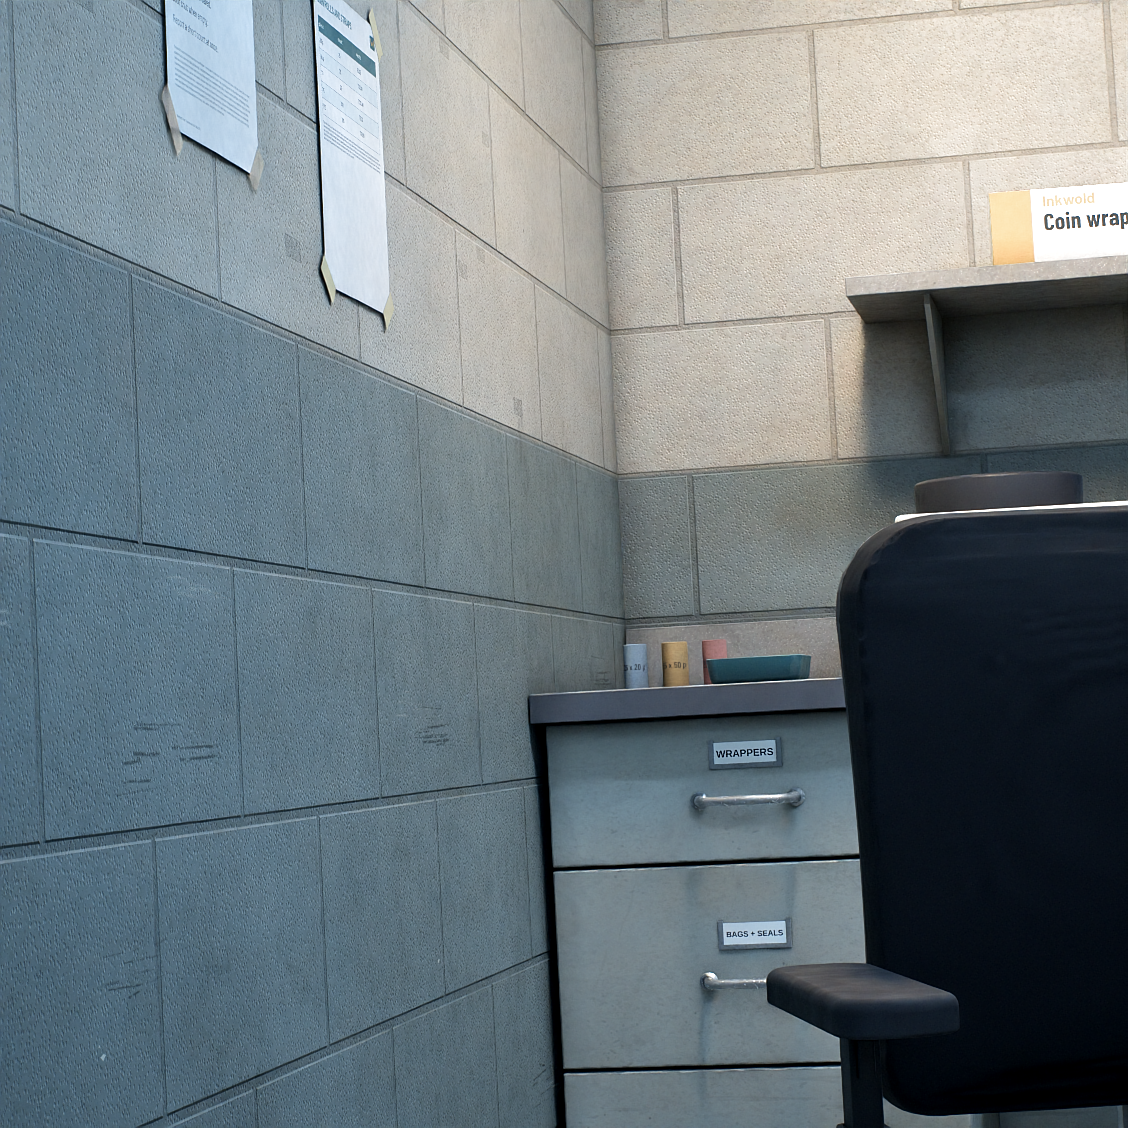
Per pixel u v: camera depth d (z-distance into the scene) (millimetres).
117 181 1947
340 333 2488
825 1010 1651
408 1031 2567
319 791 2336
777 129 3797
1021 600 1918
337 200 2495
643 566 3805
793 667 3170
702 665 3766
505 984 2964
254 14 2291
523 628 3164
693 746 3151
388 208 2683
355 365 2531
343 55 2546
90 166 1897
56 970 1749
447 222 2921
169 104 2059
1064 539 1952
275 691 2233
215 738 2080
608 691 3141
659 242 3822
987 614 1913
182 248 2076
